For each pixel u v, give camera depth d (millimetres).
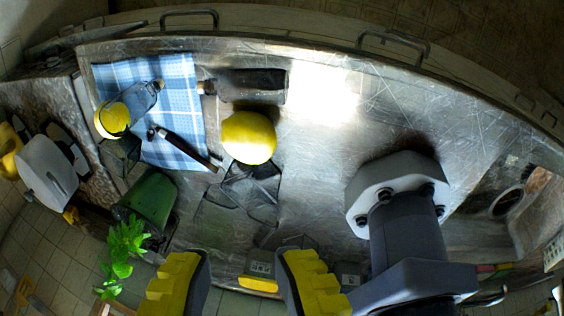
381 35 269
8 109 363
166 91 277
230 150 254
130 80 270
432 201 263
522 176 436
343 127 274
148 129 309
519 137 216
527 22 508
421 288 155
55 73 294
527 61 637
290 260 102
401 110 244
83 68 260
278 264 106
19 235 441
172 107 293
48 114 340
